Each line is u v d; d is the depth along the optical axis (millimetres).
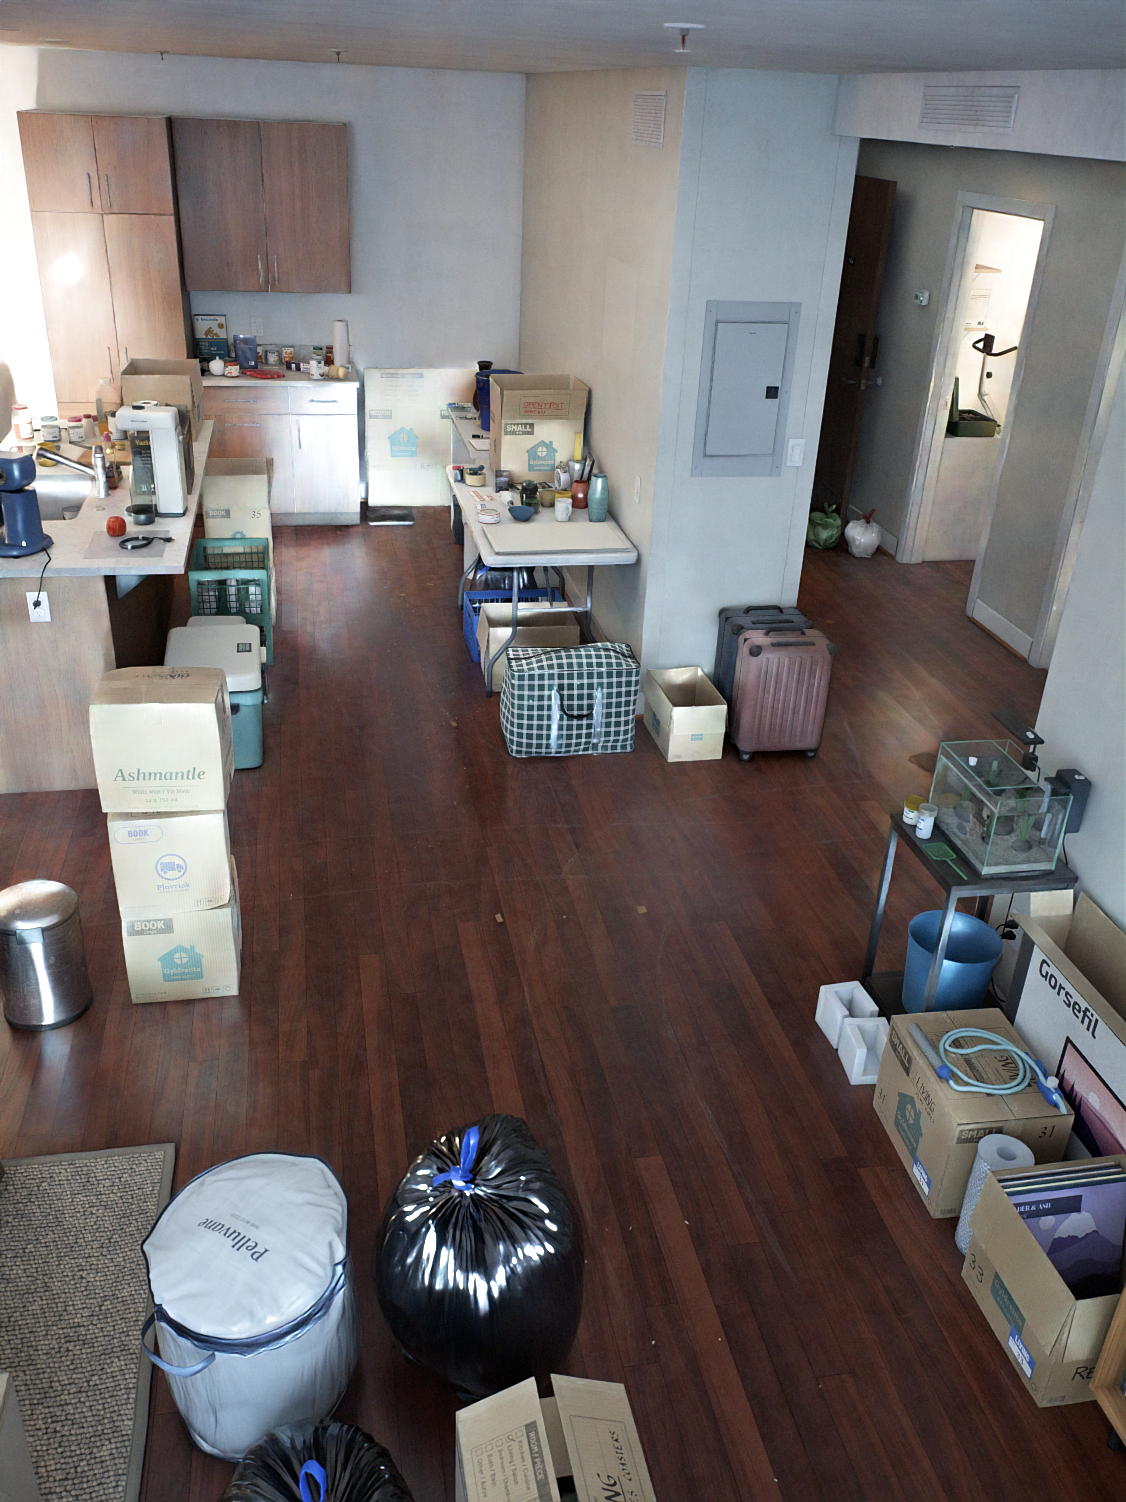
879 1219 3194
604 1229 3127
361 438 8395
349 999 3873
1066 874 3372
